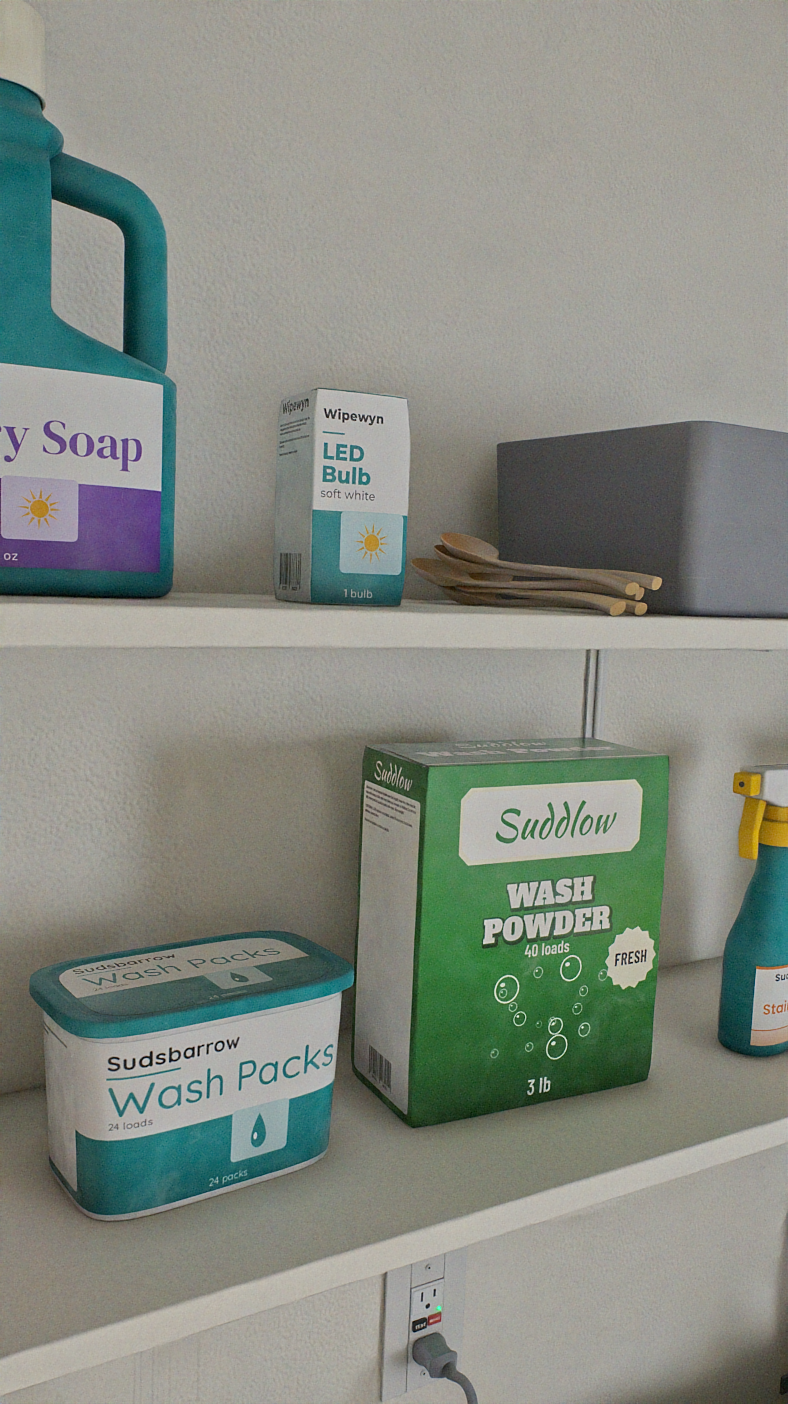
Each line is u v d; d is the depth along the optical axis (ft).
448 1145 2.395
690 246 3.302
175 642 1.712
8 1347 1.728
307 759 2.853
